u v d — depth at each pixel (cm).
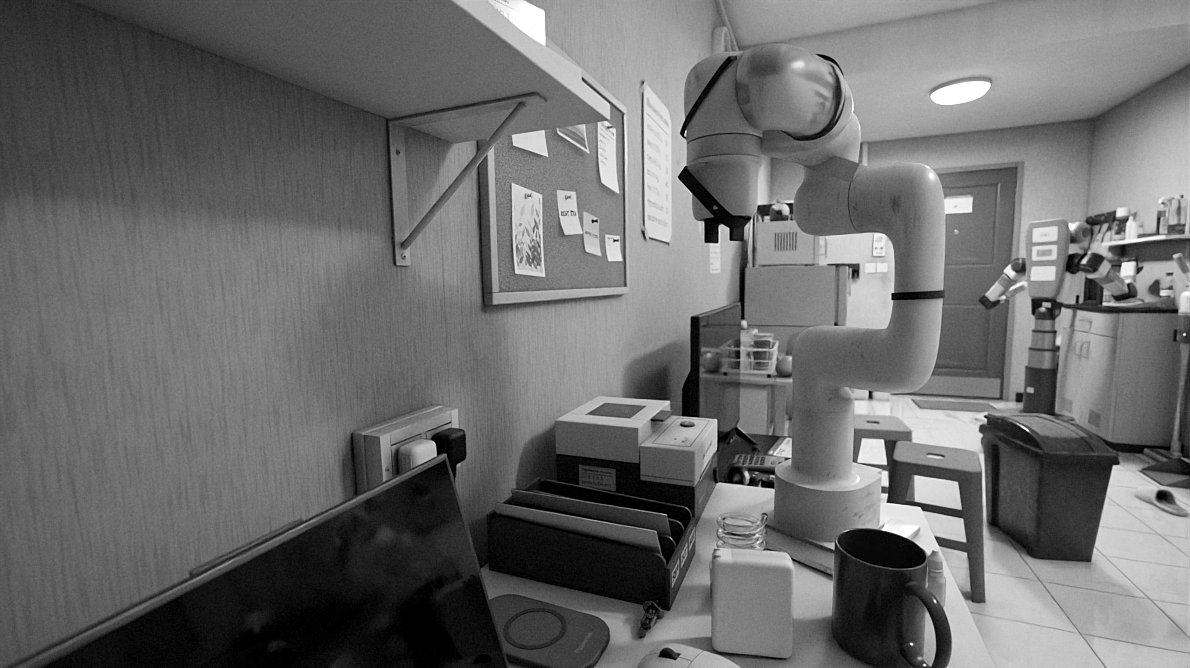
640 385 137.0
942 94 339.0
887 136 458.9
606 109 55.2
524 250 77.9
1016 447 207.3
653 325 146.7
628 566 57.8
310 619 28.5
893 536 52.6
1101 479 193.3
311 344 46.7
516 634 51.7
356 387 51.5
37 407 30.2
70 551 31.7
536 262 81.2
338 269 49.2
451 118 53.2
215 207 38.9
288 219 44.3
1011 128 436.2
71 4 31.1
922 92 350.6
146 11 32.2
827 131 52.3
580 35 97.7
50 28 30.3
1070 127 421.7
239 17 33.1
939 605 43.7
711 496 86.8
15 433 29.4
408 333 58.1
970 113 397.4
